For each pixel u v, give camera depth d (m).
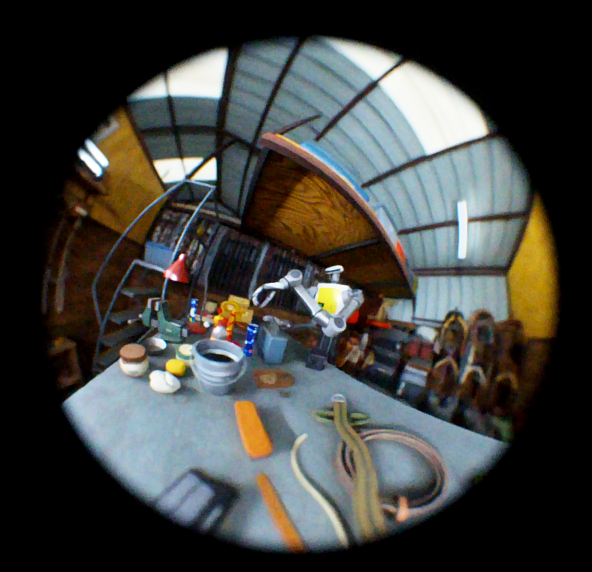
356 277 2.218
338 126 0.573
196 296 1.124
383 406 0.259
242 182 2.307
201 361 0.204
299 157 0.353
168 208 0.758
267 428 0.166
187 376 0.219
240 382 0.317
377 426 0.170
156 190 0.436
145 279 0.711
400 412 0.202
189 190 2.277
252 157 1.515
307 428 0.186
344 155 1.028
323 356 0.586
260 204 0.892
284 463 0.079
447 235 0.982
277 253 1.724
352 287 2.677
